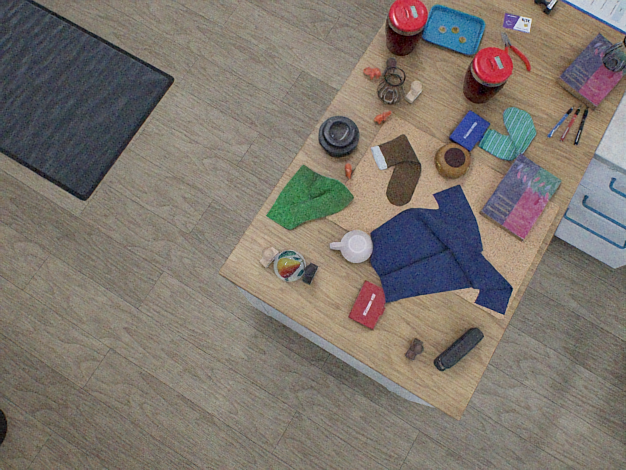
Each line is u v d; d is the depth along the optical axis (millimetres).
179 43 2459
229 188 2280
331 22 2497
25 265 2184
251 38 2470
